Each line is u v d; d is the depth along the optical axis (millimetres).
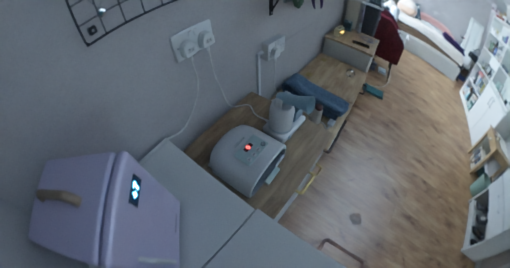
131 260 209
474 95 1334
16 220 207
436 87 1821
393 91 1758
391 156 1300
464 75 1880
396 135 1412
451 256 679
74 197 201
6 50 121
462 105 1595
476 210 725
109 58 342
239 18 585
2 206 176
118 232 201
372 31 1289
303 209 1158
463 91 1638
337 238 1019
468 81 1497
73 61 273
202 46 510
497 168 684
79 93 322
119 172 238
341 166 1305
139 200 274
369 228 1017
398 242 911
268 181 604
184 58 509
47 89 248
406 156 1280
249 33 671
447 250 727
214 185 497
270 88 1060
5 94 157
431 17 1881
